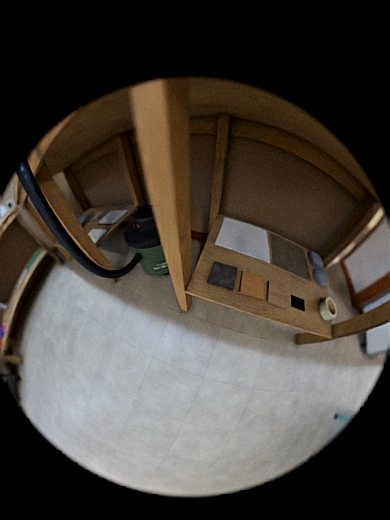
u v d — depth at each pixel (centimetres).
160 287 77.8
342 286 75.2
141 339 62.5
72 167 44.1
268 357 55.4
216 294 42.6
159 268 68.5
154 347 60.7
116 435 30.2
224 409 43.2
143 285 78.6
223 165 36.8
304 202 37.8
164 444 31.1
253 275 44.8
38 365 40.7
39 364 41.6
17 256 46.9
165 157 9.4
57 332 59.2
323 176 20.2
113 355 57.0
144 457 23.3
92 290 77.3
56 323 62.6
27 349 43.7
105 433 29.1
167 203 15.8
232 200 58.8
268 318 37.9
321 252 50.4
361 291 50.1
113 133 22.6
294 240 60.2
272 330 62.8
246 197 53.6
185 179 15.0
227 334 63.6
